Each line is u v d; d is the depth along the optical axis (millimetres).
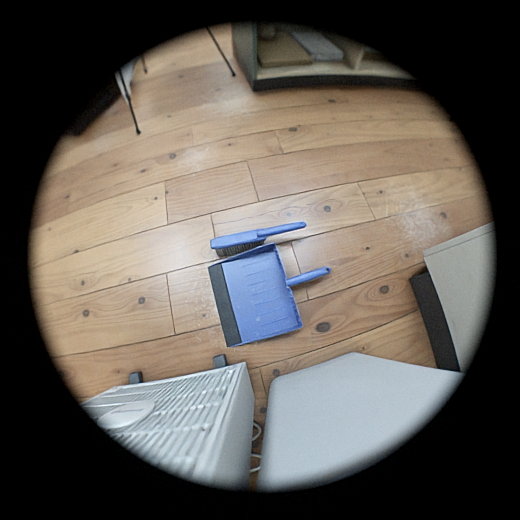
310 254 564
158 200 615
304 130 712
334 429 190
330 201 617
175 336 495
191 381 394
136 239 575
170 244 570
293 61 679
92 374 454
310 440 183
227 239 511
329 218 599
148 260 555
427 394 182
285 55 686
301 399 299
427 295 477
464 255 347
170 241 573
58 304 509
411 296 528
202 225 588
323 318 512
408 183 648
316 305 522
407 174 660
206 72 850
